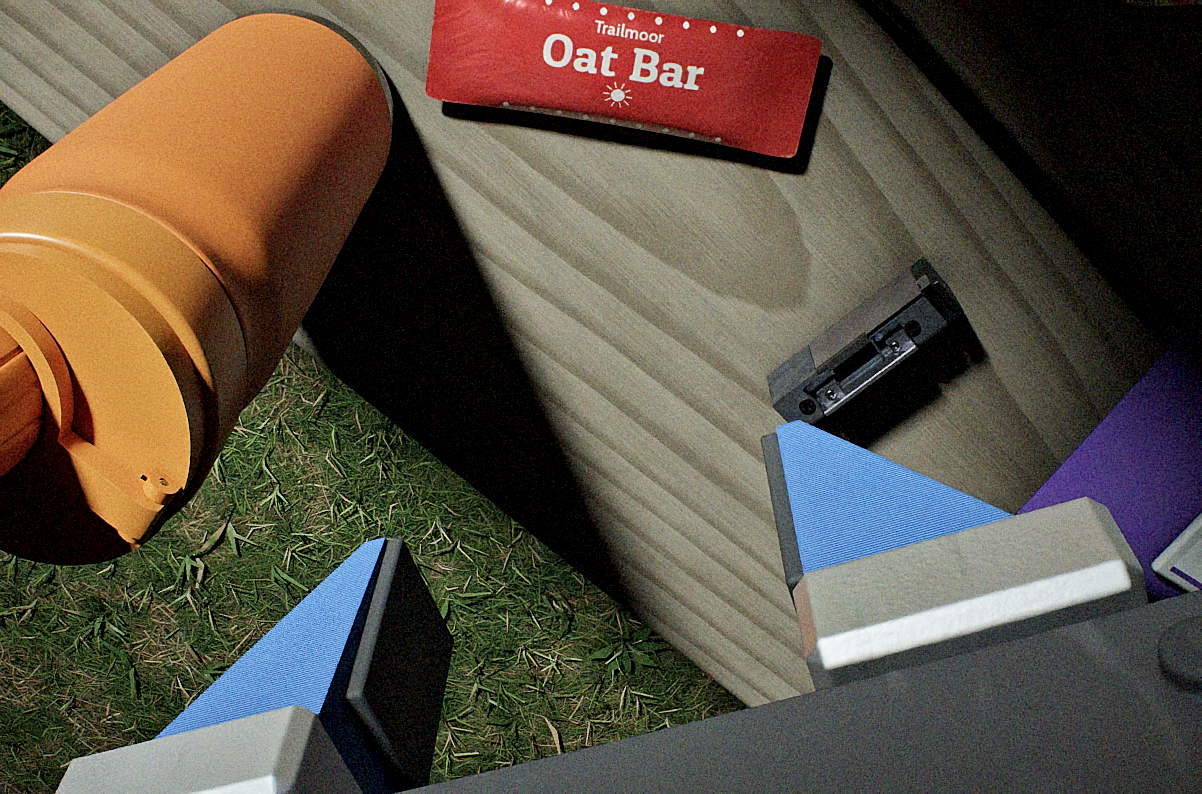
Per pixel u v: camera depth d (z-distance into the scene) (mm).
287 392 1323
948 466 495
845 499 123
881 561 106
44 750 1564
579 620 1455
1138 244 451
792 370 464
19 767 1579
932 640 98
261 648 134
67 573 1436
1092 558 97
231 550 1417
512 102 420
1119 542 99
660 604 527
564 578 1428
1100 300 461
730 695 1504
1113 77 423
